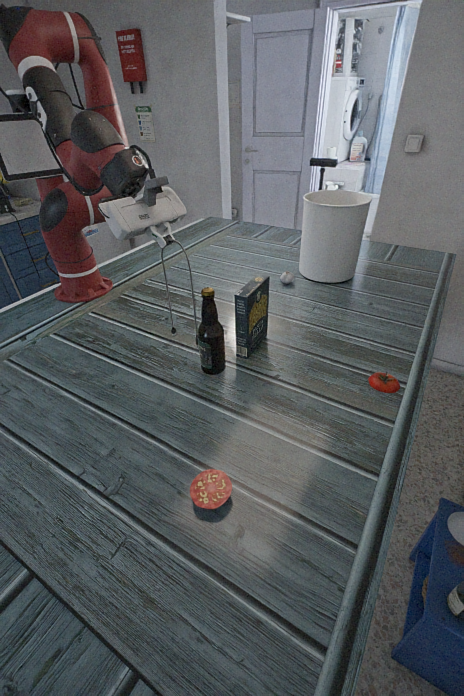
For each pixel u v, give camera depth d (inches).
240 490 24.63
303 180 129.61
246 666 17.05
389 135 147.50
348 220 44.94
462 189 66.13
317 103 114.80
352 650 17.51
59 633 18.38
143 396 32.62
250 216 144.25
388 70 135.97
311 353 37.29
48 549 21.74
